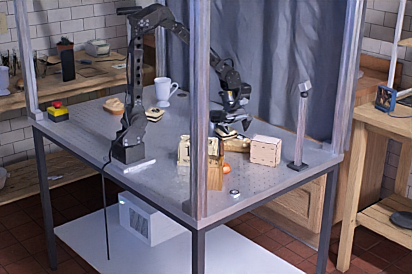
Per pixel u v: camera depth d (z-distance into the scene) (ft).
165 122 8.169
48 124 8.051
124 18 11.853
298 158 6.794
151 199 6.306
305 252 9.974
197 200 5.641
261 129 7.970
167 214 6.200
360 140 8.455
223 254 8.630
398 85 9.822
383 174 10.558
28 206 11.307
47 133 7.951
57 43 10.639
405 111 8.353
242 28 8.078
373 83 9.344
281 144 7.508
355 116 8.291
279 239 10.338
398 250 10.063
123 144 6.708
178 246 8.810
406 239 8.641
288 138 7.692
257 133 7.838
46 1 10.625
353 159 8.652
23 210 11.177
